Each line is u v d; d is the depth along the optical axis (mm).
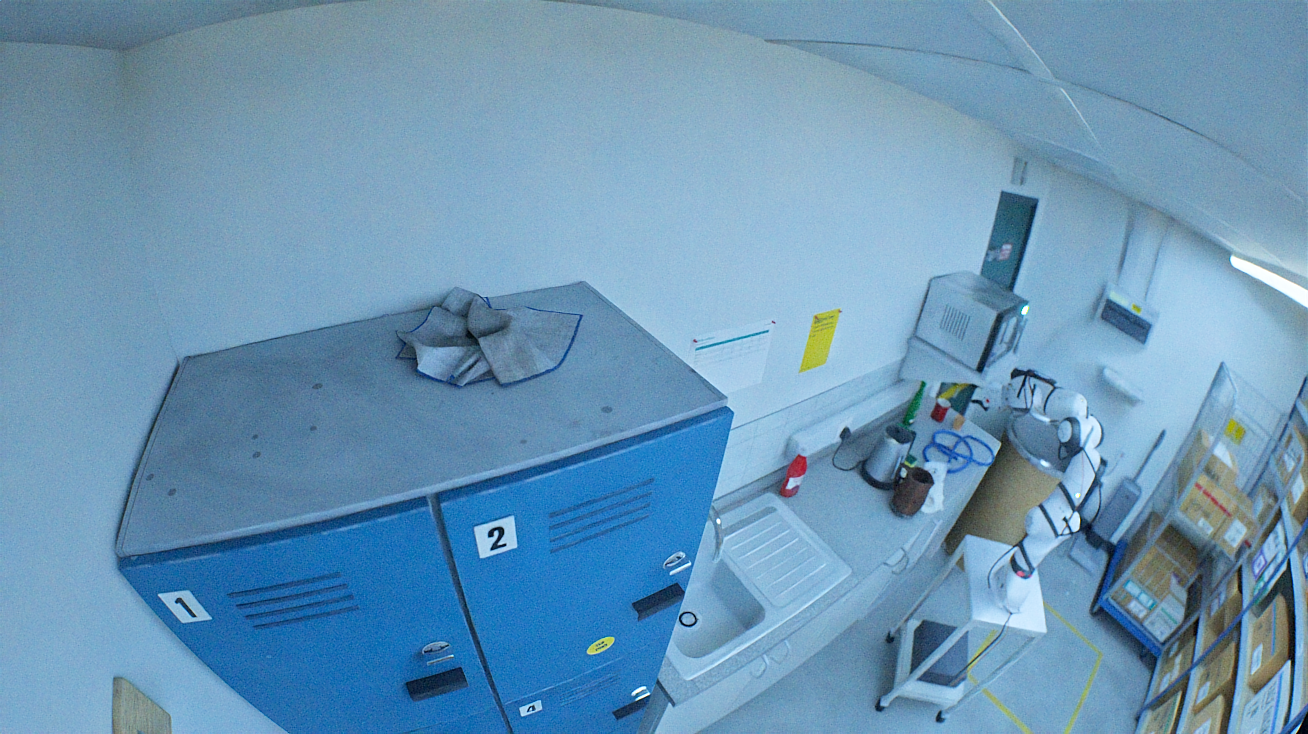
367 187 676
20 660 93
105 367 372
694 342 1179
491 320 661
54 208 262
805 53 945
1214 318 1286
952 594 2101
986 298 1584
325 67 558
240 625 380
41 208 236
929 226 1551
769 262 1187
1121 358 2019
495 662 631
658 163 909
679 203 975
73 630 180
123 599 284
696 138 922
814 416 1663
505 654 631
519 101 730
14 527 150
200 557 329
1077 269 2261
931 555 2321
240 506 386
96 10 190
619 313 821
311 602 417
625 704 1010
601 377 647
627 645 808
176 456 423
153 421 484
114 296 411
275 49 505
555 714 848
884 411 1913
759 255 1158
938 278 1726
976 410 3196
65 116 255
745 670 1245
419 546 455
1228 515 872
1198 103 169
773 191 1086
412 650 529
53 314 266
